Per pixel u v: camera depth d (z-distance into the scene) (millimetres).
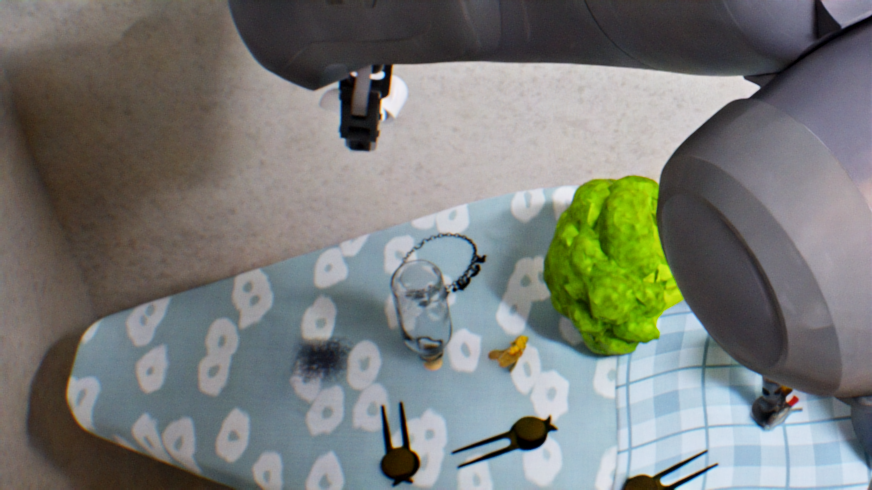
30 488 1384
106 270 1548
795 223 538
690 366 1294
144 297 1577
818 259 537
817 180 543
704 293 562
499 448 1228
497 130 1468
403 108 1443
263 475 1197
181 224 1515
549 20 699
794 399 1260
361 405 1252
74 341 1524
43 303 1448
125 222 1508
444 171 1496
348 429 1233
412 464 1204
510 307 1334
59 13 1342
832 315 543
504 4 704
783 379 572
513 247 1384
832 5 604
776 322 549
